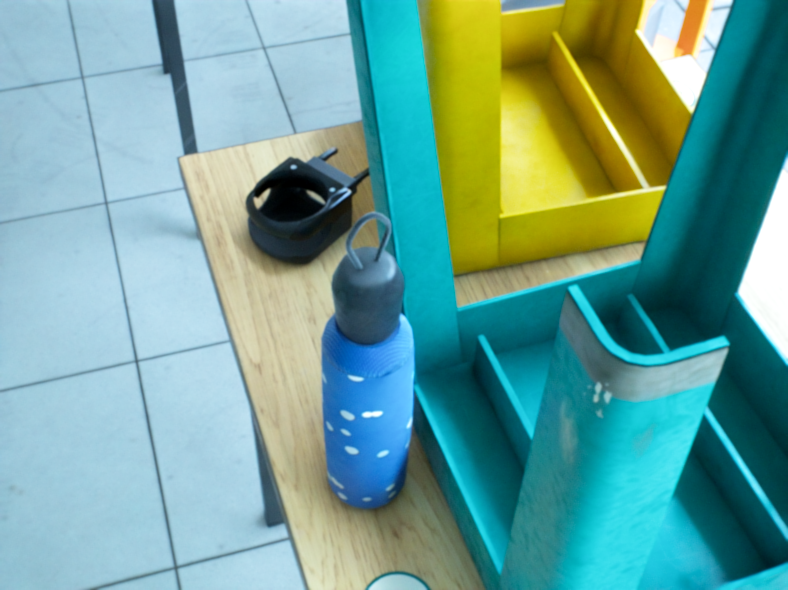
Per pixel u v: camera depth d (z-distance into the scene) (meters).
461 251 0.987
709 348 0.399
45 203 2.081
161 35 2.263
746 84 0.824
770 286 1.021
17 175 2.129
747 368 0.912
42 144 2.189
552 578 0.603
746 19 0.779
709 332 0.954
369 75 0.643
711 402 0.919
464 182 0.906
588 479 0.485
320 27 2.462
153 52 2.389
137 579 1.587
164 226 2.049
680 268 0.954
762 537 0.815
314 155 1.125
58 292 1.938
